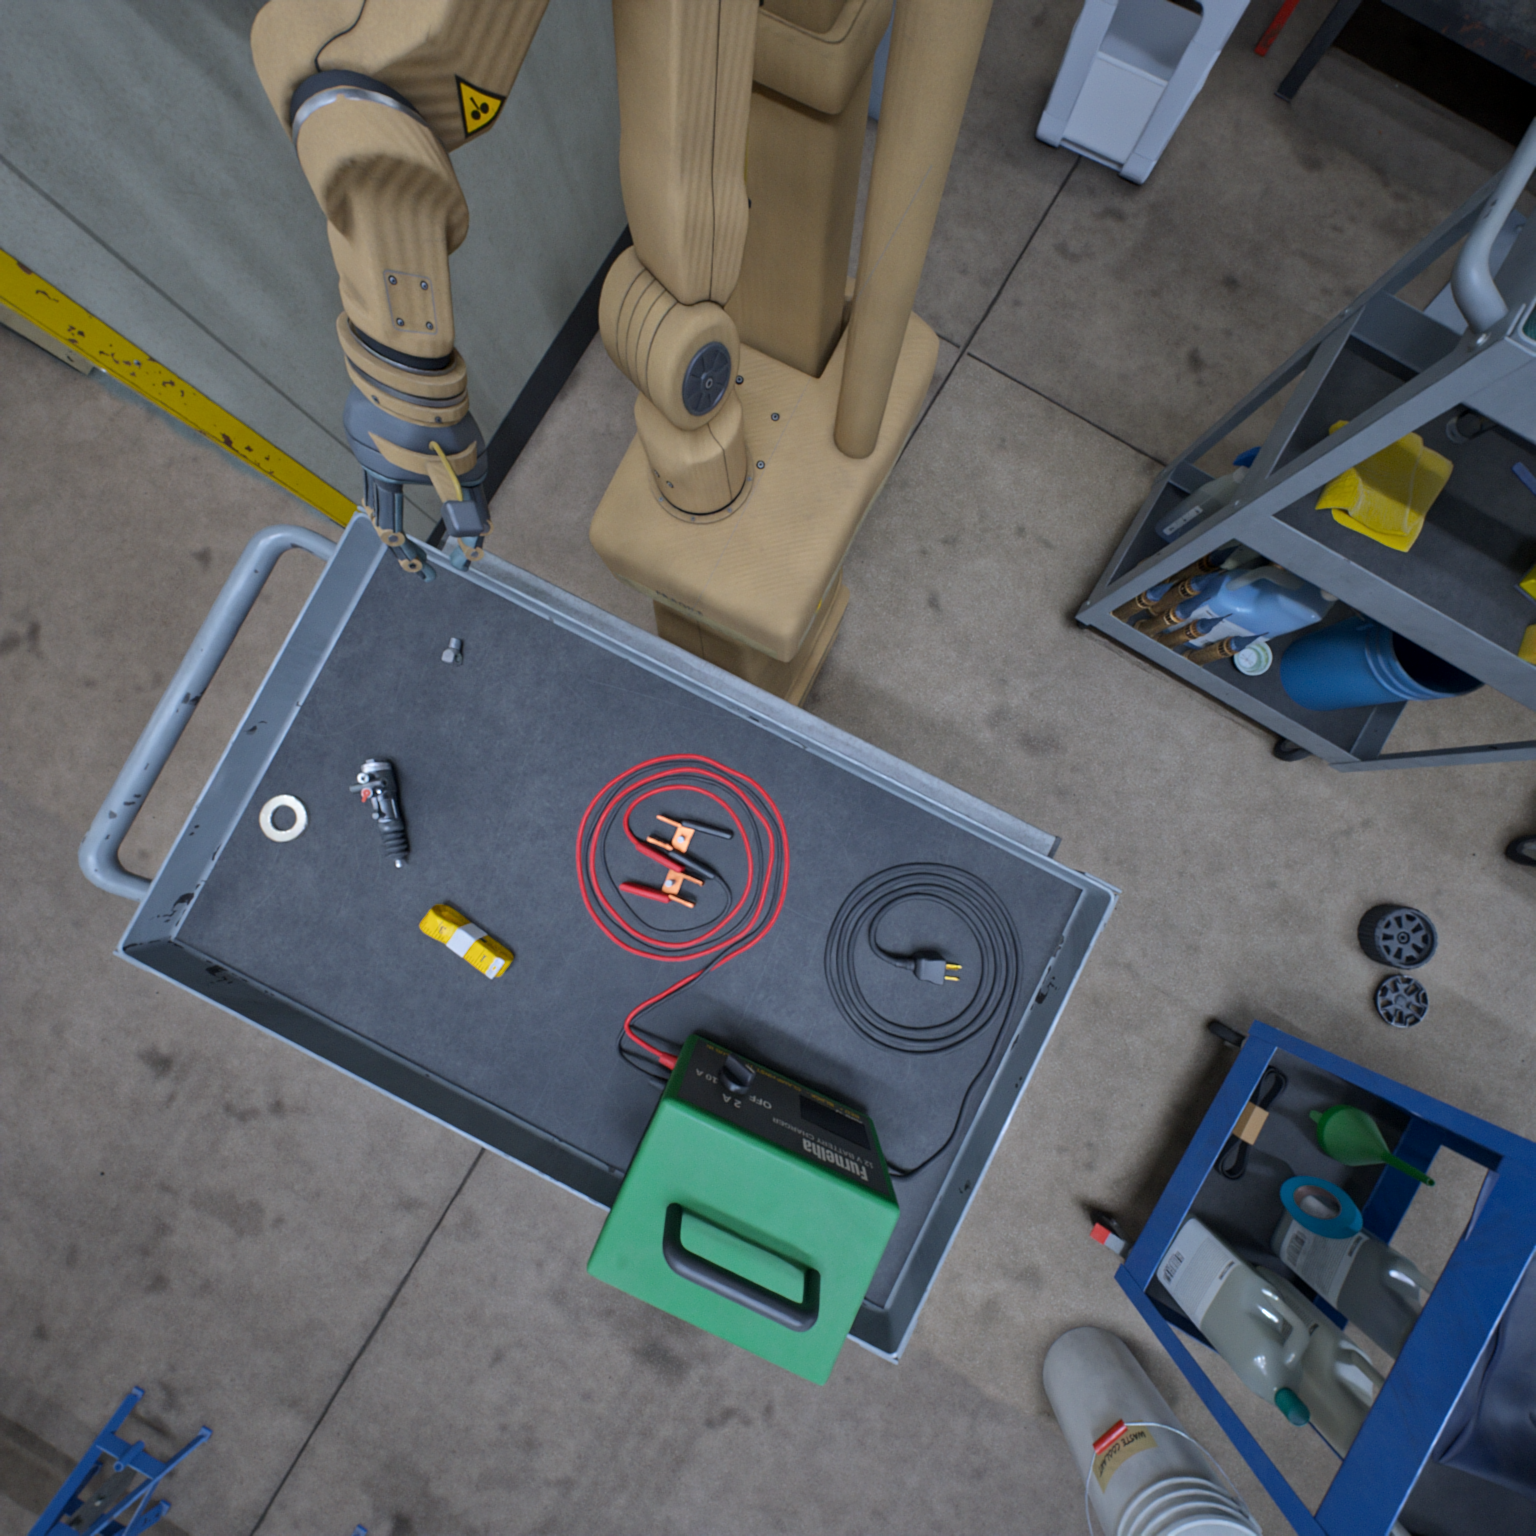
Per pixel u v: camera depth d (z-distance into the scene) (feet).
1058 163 4.616
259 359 2.698
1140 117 4.224
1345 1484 2.433
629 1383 4.203
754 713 1.517
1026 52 4.657
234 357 2.611
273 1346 4.209
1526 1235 2.352
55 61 1.818
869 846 1.621
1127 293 4.570
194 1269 4.232
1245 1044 3.885
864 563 4.471
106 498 4.483
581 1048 1.595
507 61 0.671
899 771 1.673
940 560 4.473
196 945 1.605
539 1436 4.185
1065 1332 4.224
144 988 4.320
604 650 1.644
